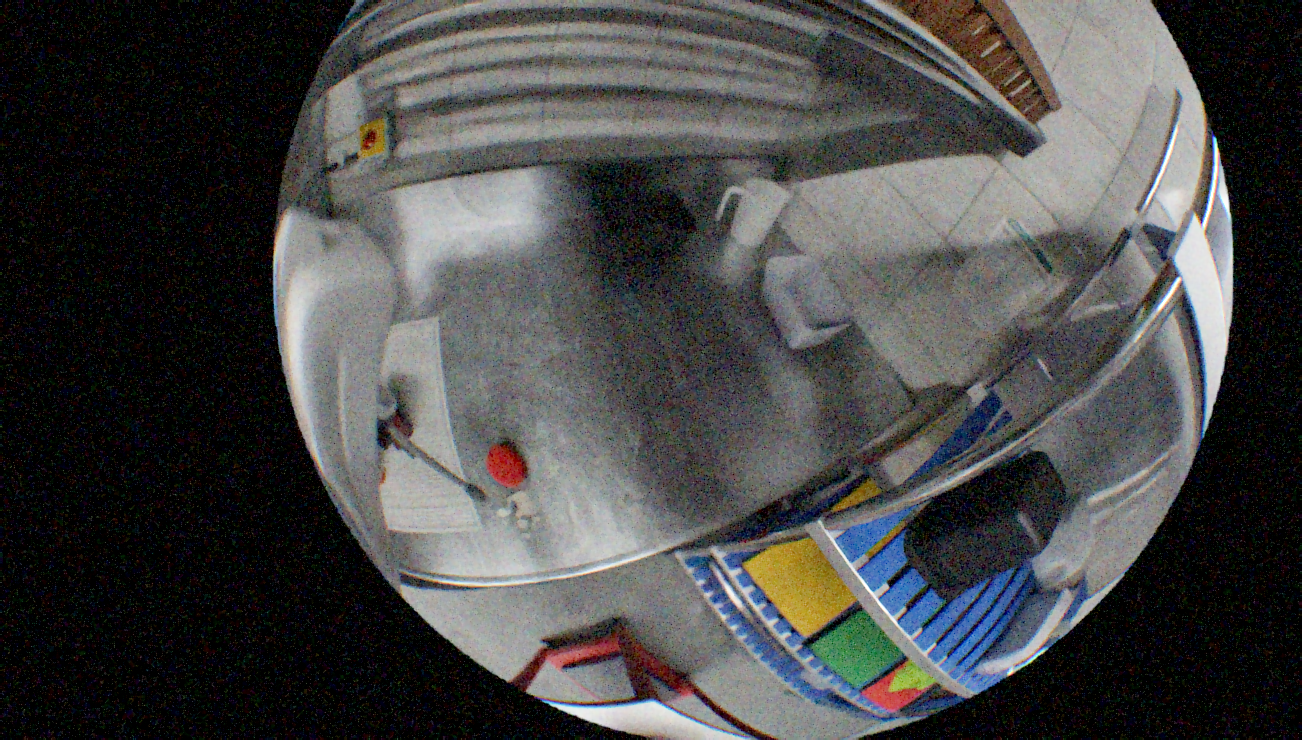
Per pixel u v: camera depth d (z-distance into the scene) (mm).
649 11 552
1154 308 93
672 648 725
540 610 646
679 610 877
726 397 638
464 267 592
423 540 217
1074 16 318
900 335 815
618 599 833
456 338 494
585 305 660
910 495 239
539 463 432
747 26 674
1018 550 214
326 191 274
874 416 713
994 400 554
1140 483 244
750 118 880
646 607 845
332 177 290
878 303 857
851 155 854
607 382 574
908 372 805
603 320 654
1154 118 242
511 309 586
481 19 374
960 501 337
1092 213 425
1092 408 428
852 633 479
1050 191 492
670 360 651
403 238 533
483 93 485
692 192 947
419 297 498
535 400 498
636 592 882
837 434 656
